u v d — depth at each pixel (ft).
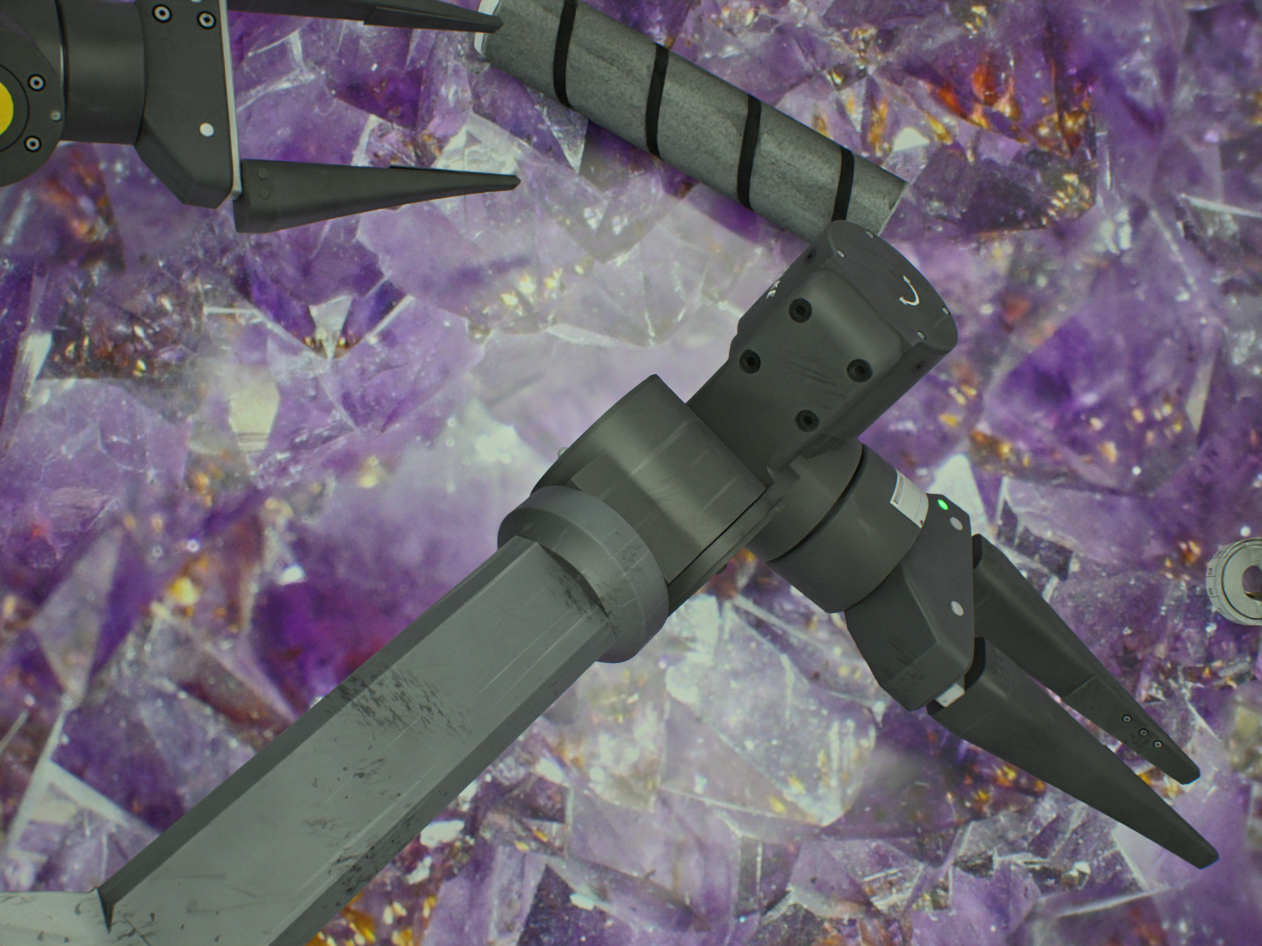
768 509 1.471
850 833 2.350
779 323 1.513
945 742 2.368
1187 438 2.429
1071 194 2.475
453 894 2.333
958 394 2.434
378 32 2.494
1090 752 1.706
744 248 2.458
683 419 1.472
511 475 2.410
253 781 1.169
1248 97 2.497
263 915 1.121
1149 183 2.478
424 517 2.401
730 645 2.382
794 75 2.493
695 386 2.430
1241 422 2.433
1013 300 2.453
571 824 2.347
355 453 2.412
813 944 2.330
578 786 2.354
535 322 2.440
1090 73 2.499
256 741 2.357
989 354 2.442
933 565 1.720
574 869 2.339
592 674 2.375
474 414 2.421
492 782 2.354
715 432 1.579
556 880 2.337
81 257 2.445
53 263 2.443
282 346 2.431
